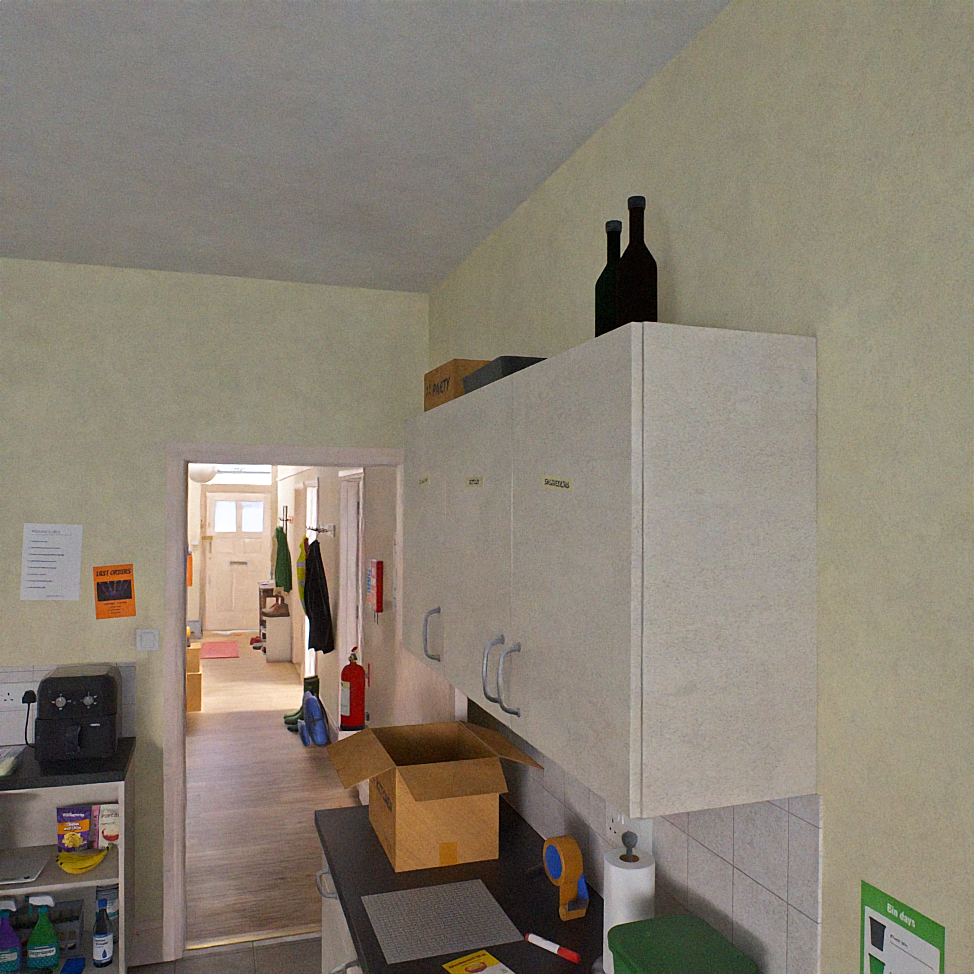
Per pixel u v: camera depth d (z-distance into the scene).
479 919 1.834
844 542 1.225
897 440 1.131
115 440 3.231
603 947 1.616
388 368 3.593
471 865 2.115
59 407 3.168
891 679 1.134
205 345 3.348
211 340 3.356
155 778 3.254
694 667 1.202
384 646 4.504
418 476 2.401
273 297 3.439
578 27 1.599
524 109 1.940
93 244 2.958
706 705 1.207
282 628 9.579
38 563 3.132
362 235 2.864
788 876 1.319
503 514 1.693
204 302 3.349
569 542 1.377
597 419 1.282
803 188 1.319
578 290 2.145
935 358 1.071
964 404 1.027
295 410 3.460
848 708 1.211
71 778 2.753
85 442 3.196
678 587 1.196
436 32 1.620
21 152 2.171
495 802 2.159
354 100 1.899
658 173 1.759
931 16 1.075
